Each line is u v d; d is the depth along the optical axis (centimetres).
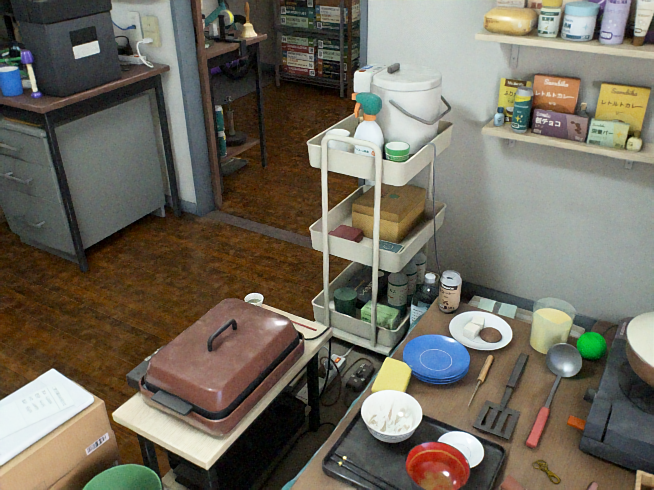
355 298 212.6
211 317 155.4
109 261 270.2
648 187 192.9
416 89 178.9
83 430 145.3
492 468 119.8
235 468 158.0
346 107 443.5
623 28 164.9
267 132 402.6
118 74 250.8
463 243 235.9
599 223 205.7
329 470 118.1
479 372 143.3
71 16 225.7
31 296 248.4
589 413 120.4
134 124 273.8
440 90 185.0
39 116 231.1
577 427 123.6
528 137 192.8
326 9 444.1
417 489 109.8
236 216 304.3
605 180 198.6
